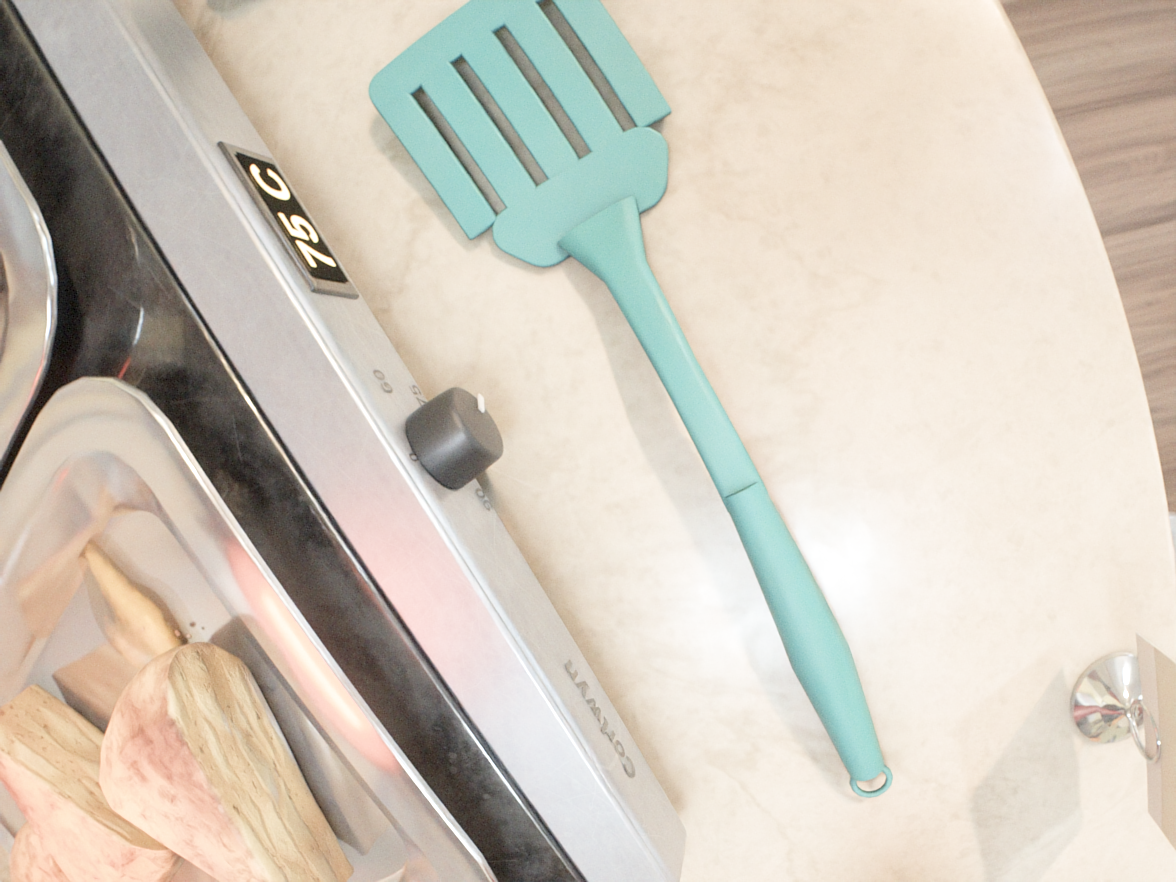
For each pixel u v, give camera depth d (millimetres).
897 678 227
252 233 109
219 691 176
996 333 147
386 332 169
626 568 217
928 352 156
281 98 113
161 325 123
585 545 213
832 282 148
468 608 175
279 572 172
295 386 136
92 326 120
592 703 218
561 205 138
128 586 177
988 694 224
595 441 189
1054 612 200
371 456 148
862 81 106
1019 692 221
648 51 107
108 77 71
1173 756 175
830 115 114
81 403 120
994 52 91
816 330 158
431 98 112
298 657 168
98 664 200
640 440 188
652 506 202
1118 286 619
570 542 213
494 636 180
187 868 269
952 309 146
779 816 275
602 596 225
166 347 127
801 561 188
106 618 186
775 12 95
